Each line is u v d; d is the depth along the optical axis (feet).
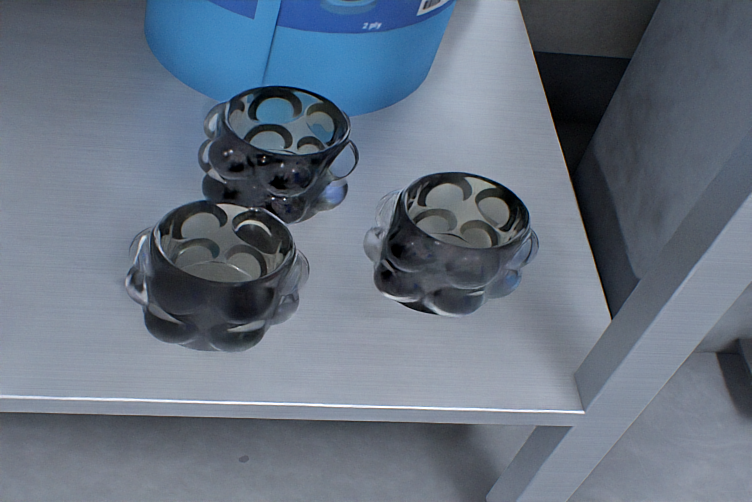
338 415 2.609
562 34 3.988
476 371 2.694
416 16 2.943
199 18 2.959
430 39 3.097
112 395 2.507
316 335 2.689
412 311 2.776
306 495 3.203
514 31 3.508
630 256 3.640
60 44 3.172
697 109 3.268
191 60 3.074
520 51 3.453
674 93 3.404
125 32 3.242
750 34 3.015
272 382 2.590
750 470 3.479
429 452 3.349
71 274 2.692
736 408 3.617
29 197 2.818
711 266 2.234
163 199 2.878
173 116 3.064
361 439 3.342
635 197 3.624
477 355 2.723
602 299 2.890
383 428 3.376
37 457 3.153
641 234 3.573
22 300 2.626
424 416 2.635
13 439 3.175
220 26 2.938
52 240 2.746
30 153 2.907
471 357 2.717
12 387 2.483
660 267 2.365
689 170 3.298
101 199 2.848
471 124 3.220
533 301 2.853
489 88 3.327
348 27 2.885
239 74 3.027
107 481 3.139
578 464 2.871
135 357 2.577
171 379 2.555
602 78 4.163
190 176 2.940
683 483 3.414
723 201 2.152
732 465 3.480
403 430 3.382
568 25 3.957
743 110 3.033
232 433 3.290
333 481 3.243
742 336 3.655
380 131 3.147
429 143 3.147
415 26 2.982
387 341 2.709
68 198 2.834
